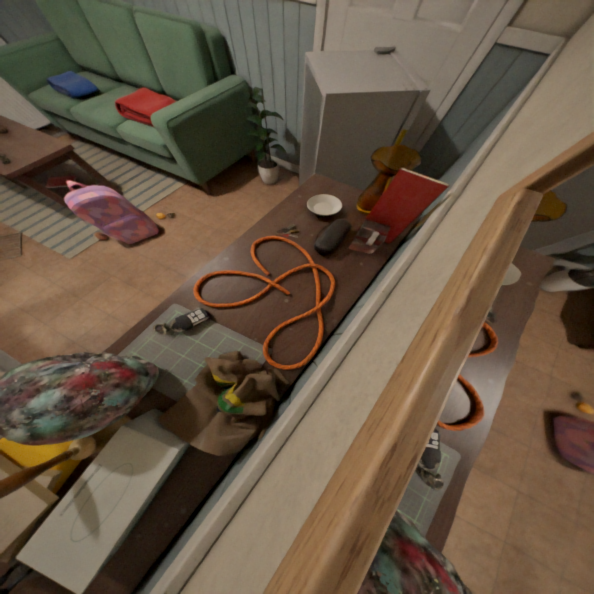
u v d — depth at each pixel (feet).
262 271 1.528
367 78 2.363
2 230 4.689
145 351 1.276
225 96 3.838
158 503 1.003
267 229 1.685
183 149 3.881
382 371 0.491
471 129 3.176
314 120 2.778
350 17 2.722
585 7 1.989
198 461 1.072
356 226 1.719
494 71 2.574
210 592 0.439
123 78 4.569
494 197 0.690
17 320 3.882
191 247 4.626
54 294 4.106
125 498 0.840
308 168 3.632
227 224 4.909
